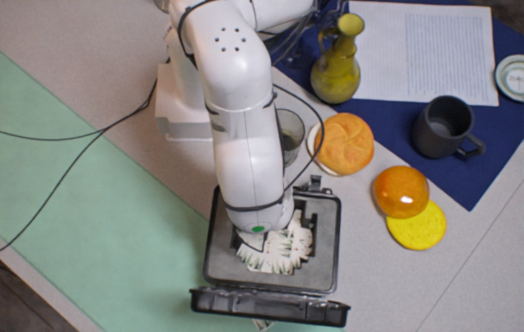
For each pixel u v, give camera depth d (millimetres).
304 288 952
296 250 1027
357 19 949
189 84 963
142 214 1059
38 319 1968
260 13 688
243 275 960
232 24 642
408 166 1065
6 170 1083
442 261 1040
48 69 1156
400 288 1022
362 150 1060
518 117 1136
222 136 720
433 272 1033
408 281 1027
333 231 989
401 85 1155
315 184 1037
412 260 1039
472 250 1047
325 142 1065
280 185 748
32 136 1106
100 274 1021
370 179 1089
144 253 1035
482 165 1101
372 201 1075
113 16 1199
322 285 957
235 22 645
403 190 1026
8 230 1045
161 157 1097
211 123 722
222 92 647
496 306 1015
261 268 1015
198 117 1043
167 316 999
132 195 1071
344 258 1039
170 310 1002
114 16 1199
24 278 1017
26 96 1134
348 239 1050
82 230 1047
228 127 698
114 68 1159
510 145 1116
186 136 1094
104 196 1069
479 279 1030
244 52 630
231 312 780
